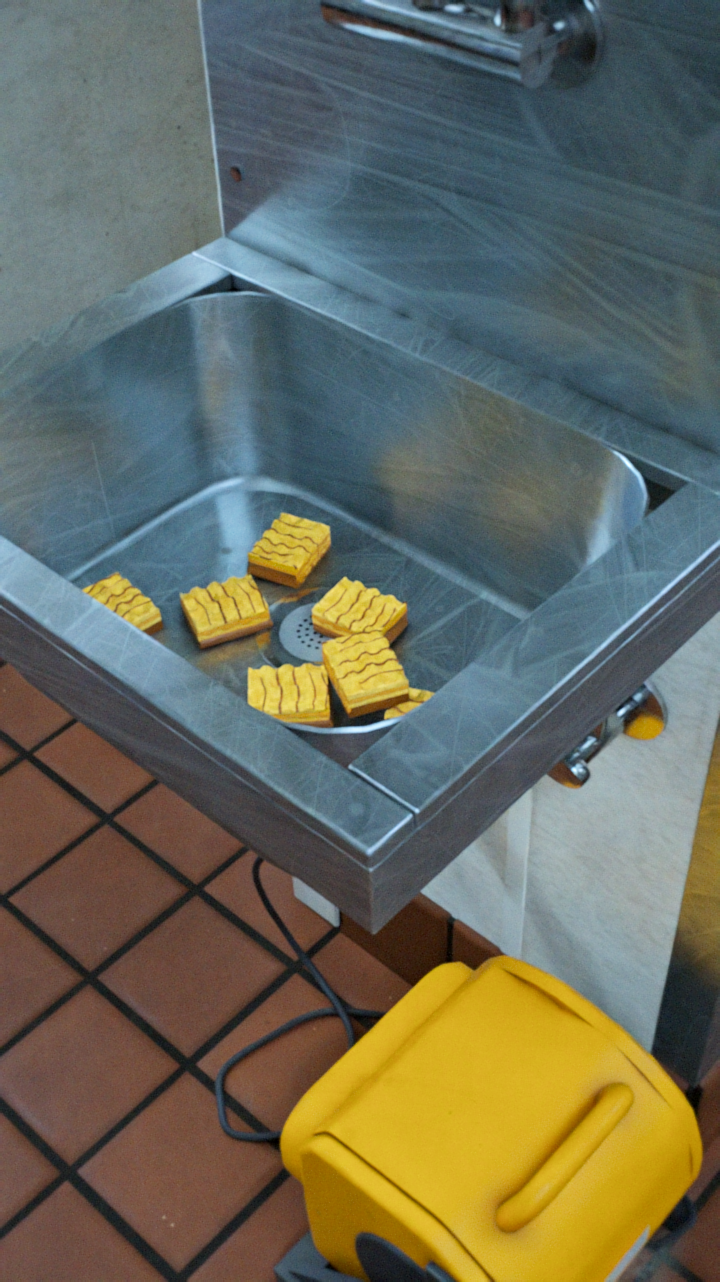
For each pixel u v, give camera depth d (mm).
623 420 764
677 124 652
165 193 2081
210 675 826
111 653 646
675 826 1046
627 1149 1089
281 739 604
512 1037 1134
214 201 2161
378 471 889
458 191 768
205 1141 1358
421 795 579
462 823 611
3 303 1954
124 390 869
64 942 1530
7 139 1838
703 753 981
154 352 875
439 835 599
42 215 1935
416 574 885
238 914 1550
